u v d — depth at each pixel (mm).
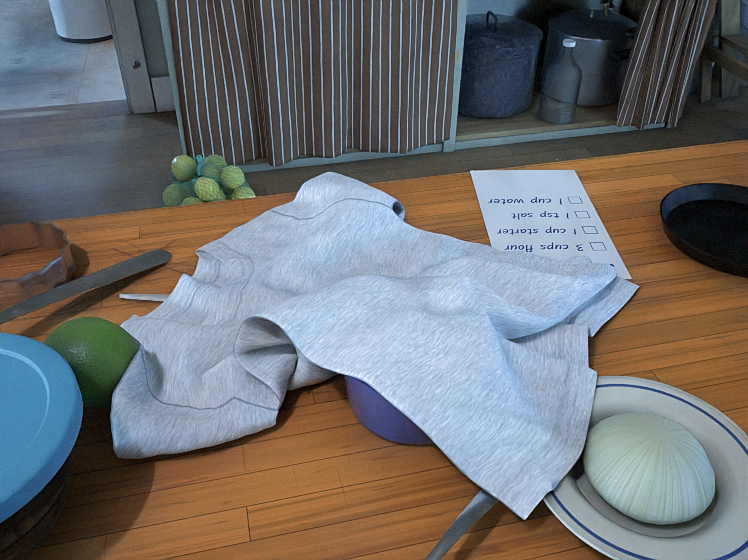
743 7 2674
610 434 371
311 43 1981
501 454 369
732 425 398
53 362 364
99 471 389
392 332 402
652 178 654
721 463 381
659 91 2366
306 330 404
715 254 553
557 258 550
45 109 2595
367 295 427
